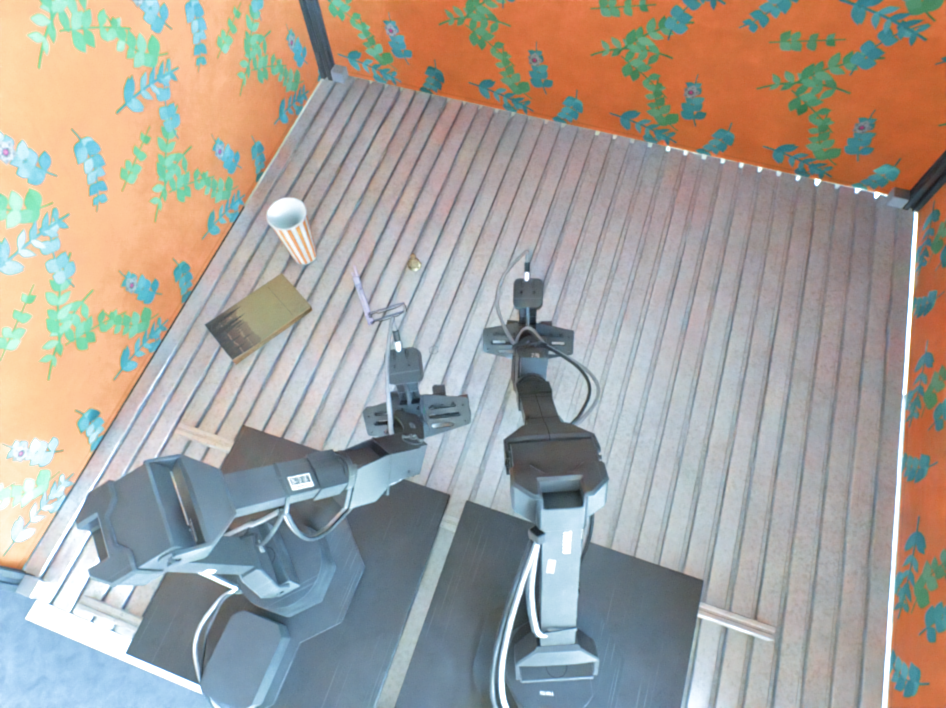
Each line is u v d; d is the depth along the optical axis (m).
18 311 0.893
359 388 1.151
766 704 0.913
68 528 1.063
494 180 1.345
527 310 1.004
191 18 1.048
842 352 1.145
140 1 0.941
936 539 0.907
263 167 1.372
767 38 1.095
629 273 1.233
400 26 1.327
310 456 0.713
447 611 0.958
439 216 1.310
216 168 1.221
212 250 1.283
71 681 1.742
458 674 0.921
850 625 0.953
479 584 0.973
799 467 1.070
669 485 1.054
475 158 1.389
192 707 1.704
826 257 1.246
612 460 1.075
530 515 0.659
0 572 0.957
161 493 0.596
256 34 1.221
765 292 1.204
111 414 1.135
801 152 1.270
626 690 0.904
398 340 0.840
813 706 0.910
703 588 0.994
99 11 0.880
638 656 0.922
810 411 1.102
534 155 1.386
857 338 1.155
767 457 1.067
